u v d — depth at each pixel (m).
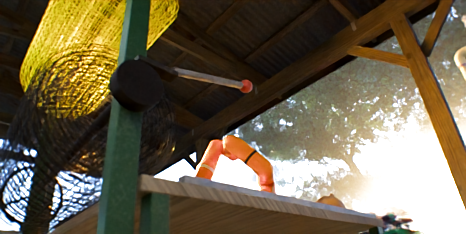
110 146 0.567
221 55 3.512
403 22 2.530
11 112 4.992
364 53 2.799
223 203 0.674
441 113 2.128
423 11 2.930
